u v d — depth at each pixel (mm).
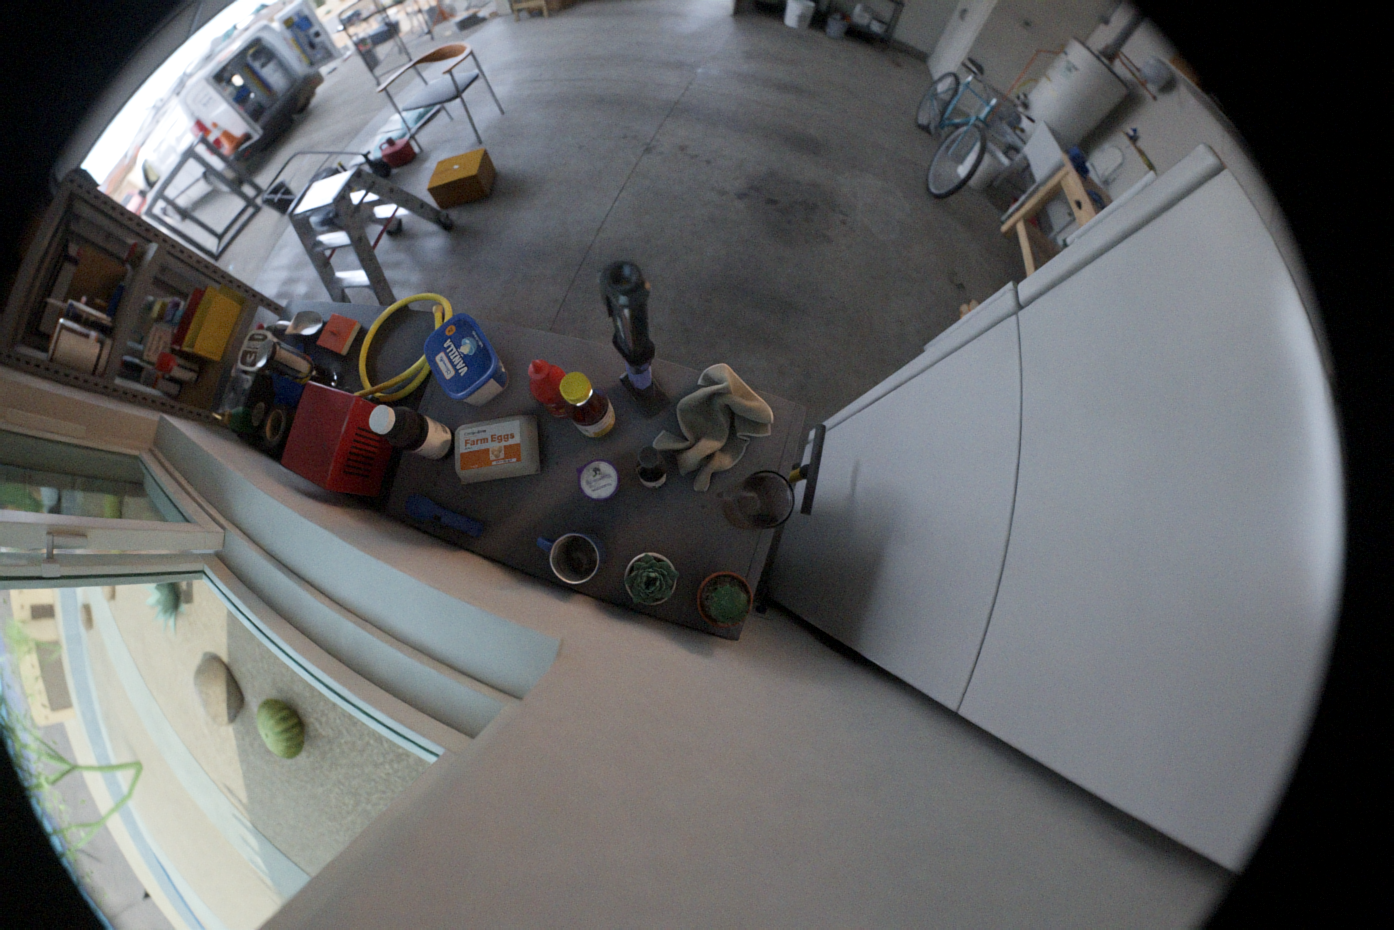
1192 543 115
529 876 109
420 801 176
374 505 705
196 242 1452
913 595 594
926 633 522
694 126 1743
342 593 378
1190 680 83
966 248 1662
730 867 142
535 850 126
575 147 1744
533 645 371
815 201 1687
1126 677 159
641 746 252
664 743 265
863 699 493
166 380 602
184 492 371
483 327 724
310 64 1270
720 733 305
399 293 1697
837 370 1619
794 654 702
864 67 1826
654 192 1702
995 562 415
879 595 708
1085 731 182
